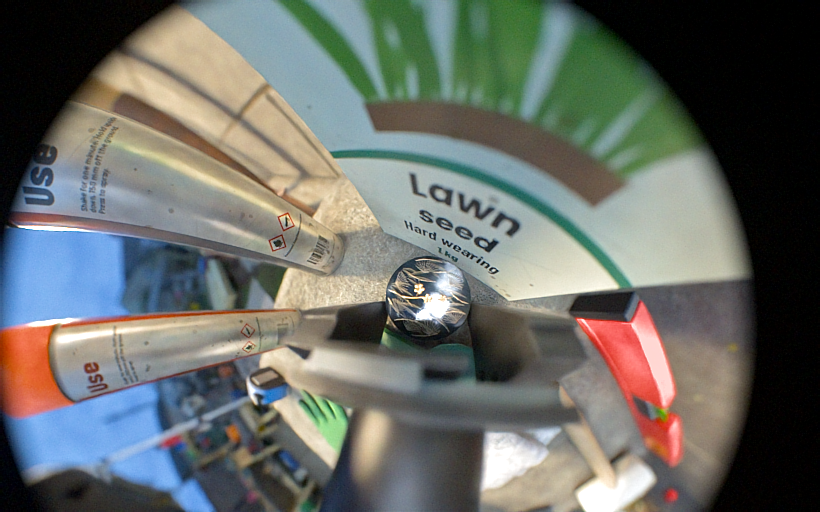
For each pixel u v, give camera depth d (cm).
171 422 118.1
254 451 199.1
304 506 123.8
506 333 5.2
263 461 177.8
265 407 155.2
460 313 11.1
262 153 18.9
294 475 164.7
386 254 15.2
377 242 15.4
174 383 120.1
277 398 22.5
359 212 15.7
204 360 8.6
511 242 5.0
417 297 12.3
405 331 13.1
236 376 232.5
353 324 8.1
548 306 9.4
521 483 10.6
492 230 5.3
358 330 8.7
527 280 6.5
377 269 15.9
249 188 5.5
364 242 16.0
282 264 12.3
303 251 11.9
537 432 9.3
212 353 9.2
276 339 16.4
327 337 6.1
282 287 22.4
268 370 25.0
